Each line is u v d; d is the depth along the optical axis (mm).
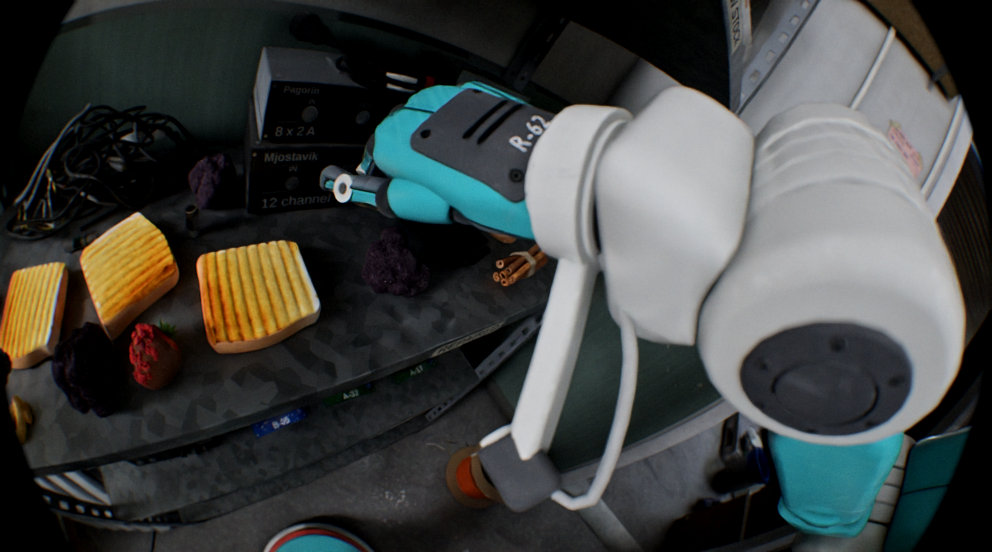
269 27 227
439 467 1026
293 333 222
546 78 606
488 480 857
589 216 63
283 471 399
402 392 649
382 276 276
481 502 994
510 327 1228
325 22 273
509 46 483
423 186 88
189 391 141
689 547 974
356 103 261
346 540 598
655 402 859
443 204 89
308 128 246
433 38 392
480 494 937
